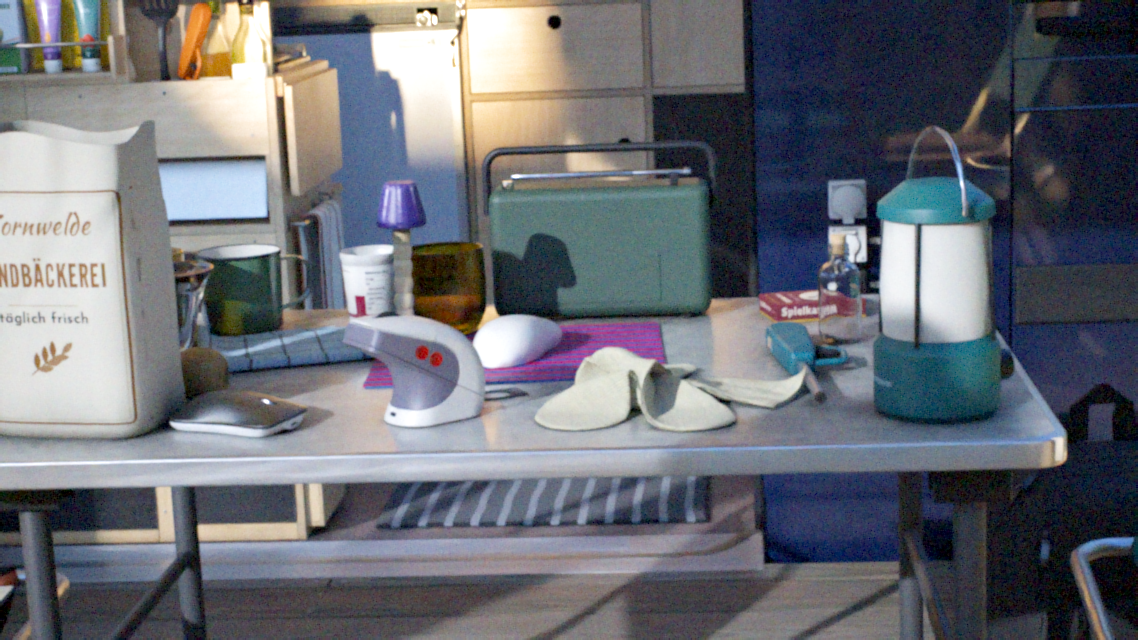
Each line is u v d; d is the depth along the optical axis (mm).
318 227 3718
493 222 1974
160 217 1616
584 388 1617
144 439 1592
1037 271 3308
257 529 3651
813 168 3309
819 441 1499
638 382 1615
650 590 3294
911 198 1517
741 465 1495
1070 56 3255
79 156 1547
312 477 1522
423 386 1590
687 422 1558
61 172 1552
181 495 2065
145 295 1588
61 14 3470
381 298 2024
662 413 1589
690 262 1965
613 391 1607
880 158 3298
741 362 1777
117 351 1574
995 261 3320
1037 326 3338
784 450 1491
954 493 1522
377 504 3856
